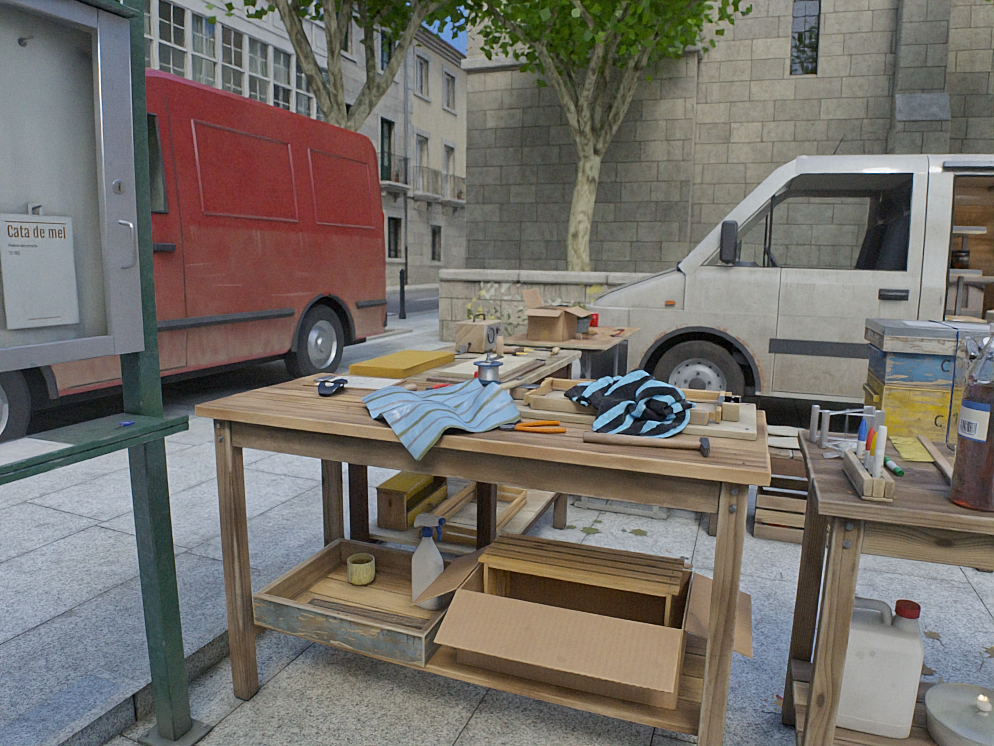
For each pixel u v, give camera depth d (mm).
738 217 4460
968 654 1979
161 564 1503
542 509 2641
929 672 1890
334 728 1660
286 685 1828
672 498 1264
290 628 1696
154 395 1457
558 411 1533
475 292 8673
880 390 2630
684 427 1402
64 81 1240
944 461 1320
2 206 1153
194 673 1843
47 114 1215
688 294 4610
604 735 1652
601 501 3327
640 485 1283
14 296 1174
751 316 4483
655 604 1709
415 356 2415
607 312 4854
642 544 2819
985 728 1302
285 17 8233
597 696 1470
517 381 1650
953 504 1112
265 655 1968
